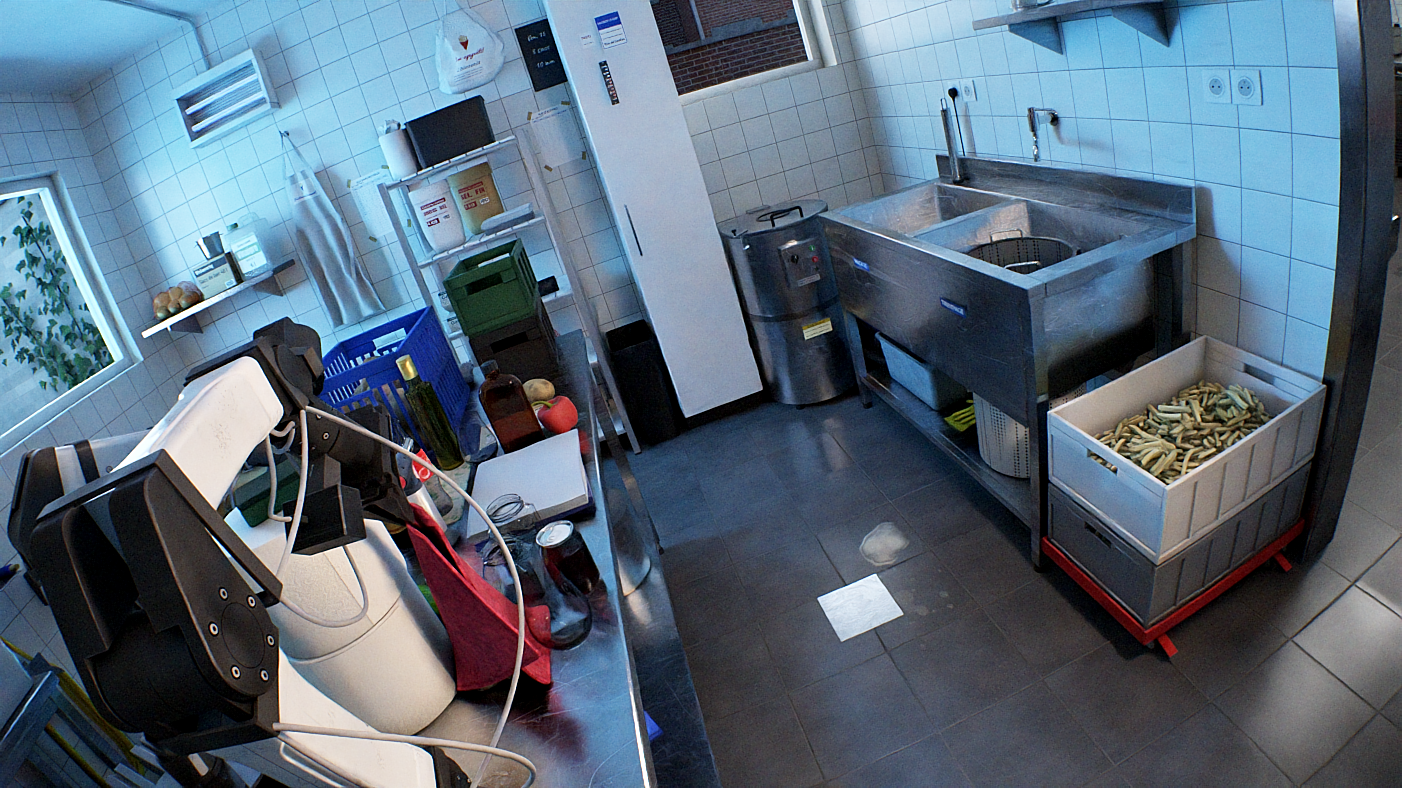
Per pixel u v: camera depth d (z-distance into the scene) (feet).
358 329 9.760
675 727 4.604
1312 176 3.444
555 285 9.117
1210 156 4.325
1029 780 3.888
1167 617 4.109
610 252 10.229
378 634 2.166
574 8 7.647
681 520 8.214
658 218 8.862
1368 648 3.415
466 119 8.033
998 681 4.749
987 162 7.246
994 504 6.689
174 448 0.969
